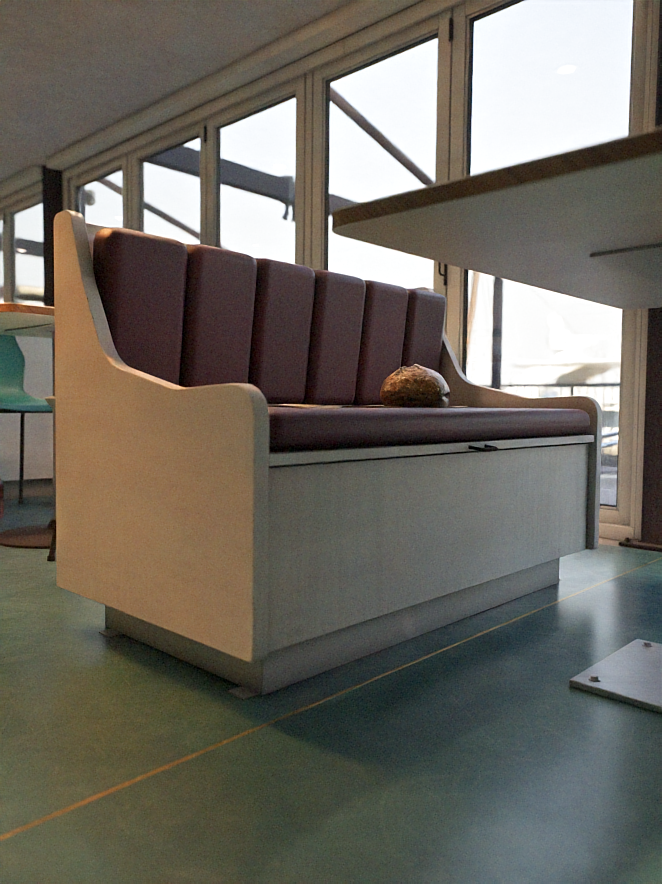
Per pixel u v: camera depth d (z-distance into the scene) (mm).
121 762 926
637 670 1235
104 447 1304
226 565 1063
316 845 756
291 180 7006
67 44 3554
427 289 2218
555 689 1178
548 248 1100
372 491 1238
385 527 1268
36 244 9797
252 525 1019
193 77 3890
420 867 723
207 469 1090
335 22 3206
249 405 1017
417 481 1331
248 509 1024
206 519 1095
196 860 730
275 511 1074
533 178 779
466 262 1213
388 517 1273
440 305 2119
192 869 716
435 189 869
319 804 833
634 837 778
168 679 1202
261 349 1649
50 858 732
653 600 1727
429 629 1466
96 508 1331
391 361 1997
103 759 933
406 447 1278
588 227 969
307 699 1126
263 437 1024
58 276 1410
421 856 740
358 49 3290
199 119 4119
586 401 1876
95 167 4994
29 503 3244
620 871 722
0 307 1977
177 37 3469
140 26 3374
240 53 3618
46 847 750
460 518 1442
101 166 4937
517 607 1652
